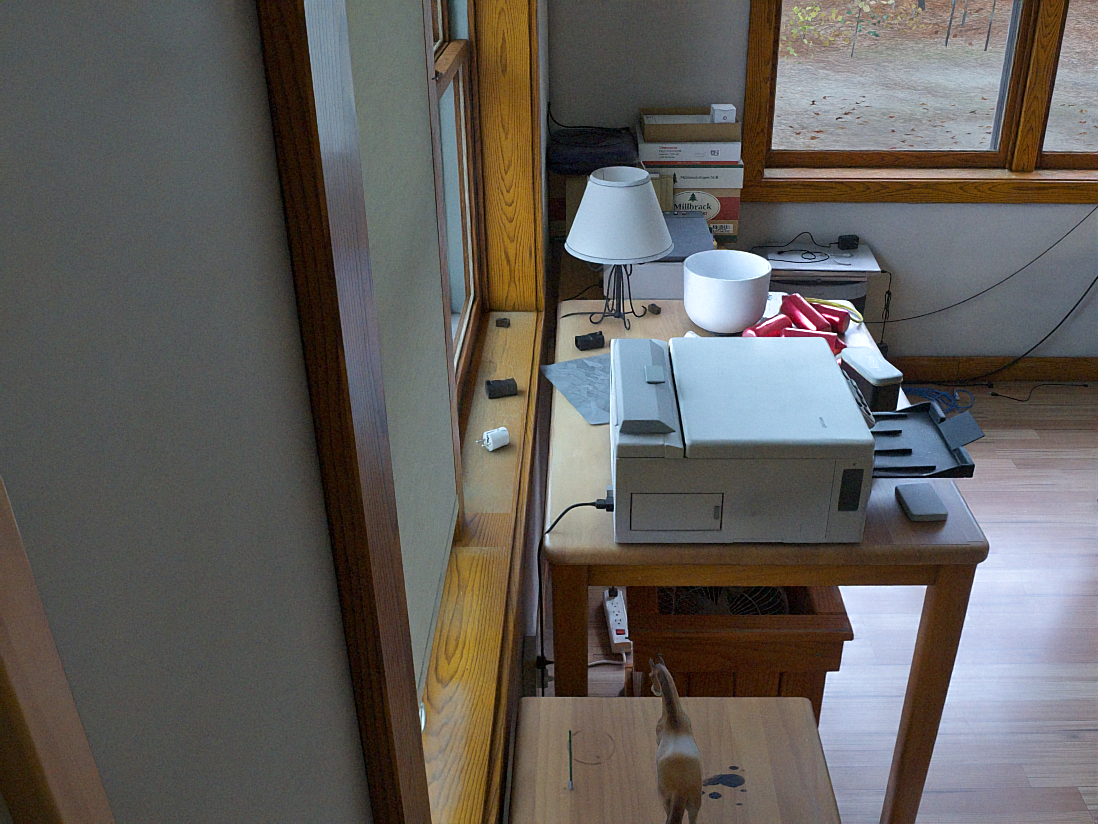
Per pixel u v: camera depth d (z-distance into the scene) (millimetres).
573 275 3118
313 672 476
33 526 233
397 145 1127
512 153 2353
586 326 2515
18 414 227
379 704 559
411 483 1219
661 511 1692
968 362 3817
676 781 1132
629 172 2433
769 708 1388
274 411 419
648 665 1951
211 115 346
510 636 1499
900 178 3511
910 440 1836
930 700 1881
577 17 3294
